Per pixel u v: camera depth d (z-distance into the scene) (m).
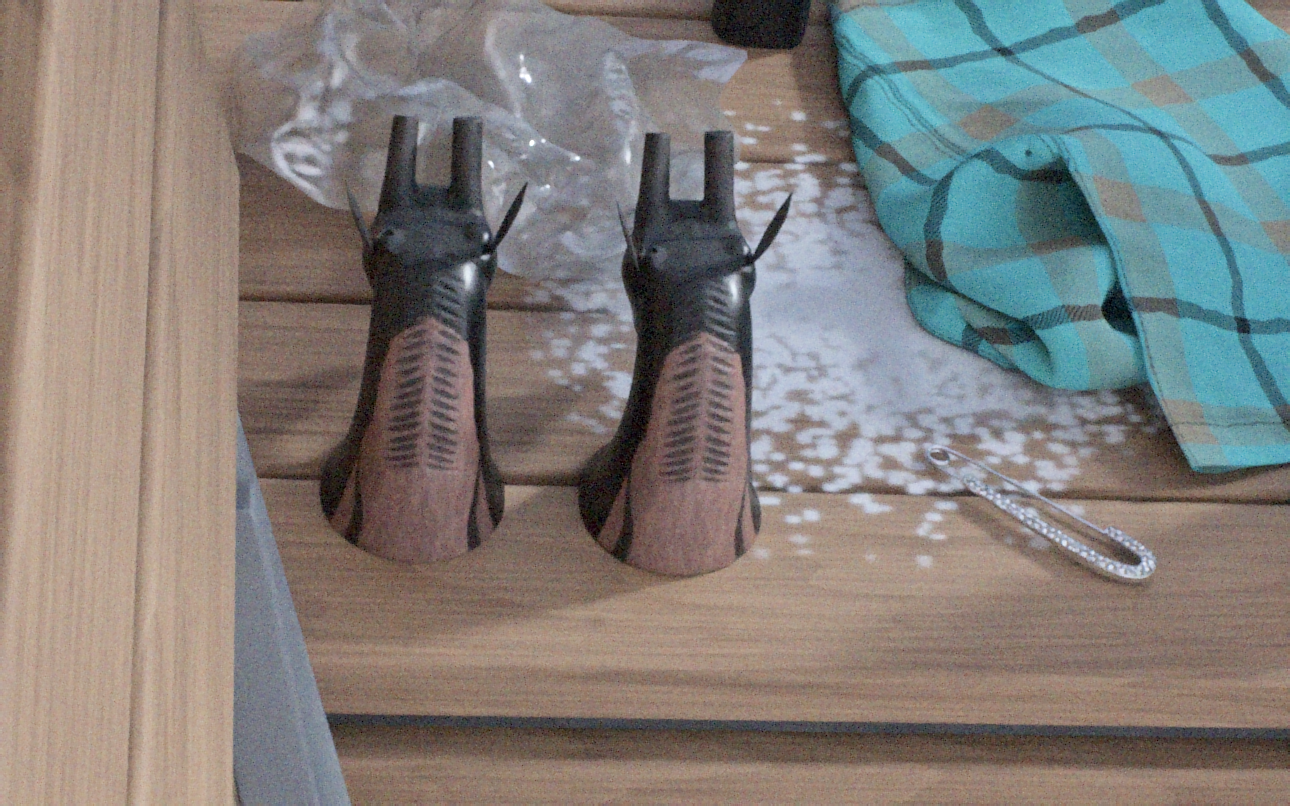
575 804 0.964
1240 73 1.157
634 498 0.938
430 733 0.954
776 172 1.089
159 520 0.515
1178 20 1.170
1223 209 1.077
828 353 1.026
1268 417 1.026
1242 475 1.009
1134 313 1.018
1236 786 0.984
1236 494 1.004
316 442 0.971
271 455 0.964
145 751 0.479
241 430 0.703
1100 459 1.006
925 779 0.970
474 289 0.914
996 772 0.971
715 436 0.922
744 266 0.928
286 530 0.943
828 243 1.065
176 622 0.517
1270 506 1.000
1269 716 0.956
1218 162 1.115
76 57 0.500
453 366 0.909
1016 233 1.053
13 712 0.396
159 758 0.486
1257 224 1.092
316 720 0.763
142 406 0.514
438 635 0.920
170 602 0.514
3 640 0.401
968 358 1.032
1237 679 0.946
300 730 0.675
